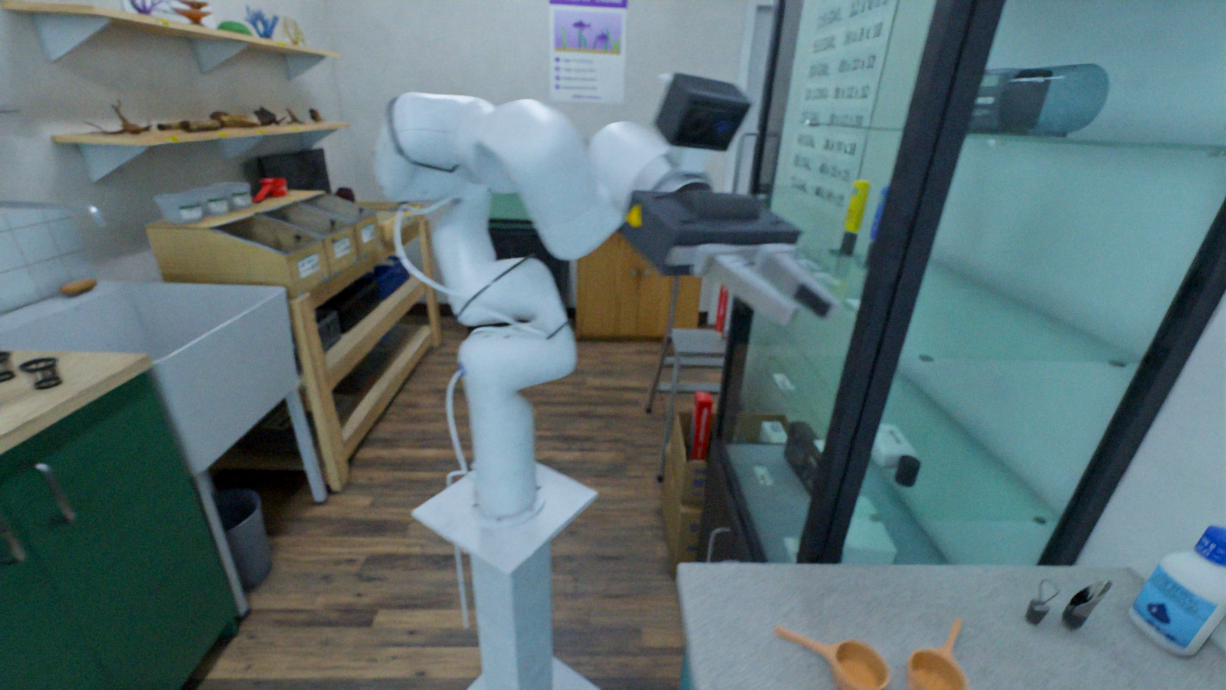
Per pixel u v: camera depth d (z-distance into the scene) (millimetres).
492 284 765
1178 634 589
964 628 616
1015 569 702
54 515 977
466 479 938
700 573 672
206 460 1378
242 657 1458
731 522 1202
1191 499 647
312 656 1469
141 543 1167
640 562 1824
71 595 1013
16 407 941
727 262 376
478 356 725
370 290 2664
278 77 2572
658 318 3418
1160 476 683
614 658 1503
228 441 1458
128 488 1131
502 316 755
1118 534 735
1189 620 579
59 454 983
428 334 3215
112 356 1131
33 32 1467
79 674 1033
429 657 1481
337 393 2525
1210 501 627
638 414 2699
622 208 504
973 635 609
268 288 1686
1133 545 715
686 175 451
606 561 1821
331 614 1590
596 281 3299
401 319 3700
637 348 3434
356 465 2230
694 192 405
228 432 1455
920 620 624
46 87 1505
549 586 991
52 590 977
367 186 3397
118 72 1727
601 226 526
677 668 1484
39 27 1469
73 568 1015
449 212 793
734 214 419
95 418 1052
